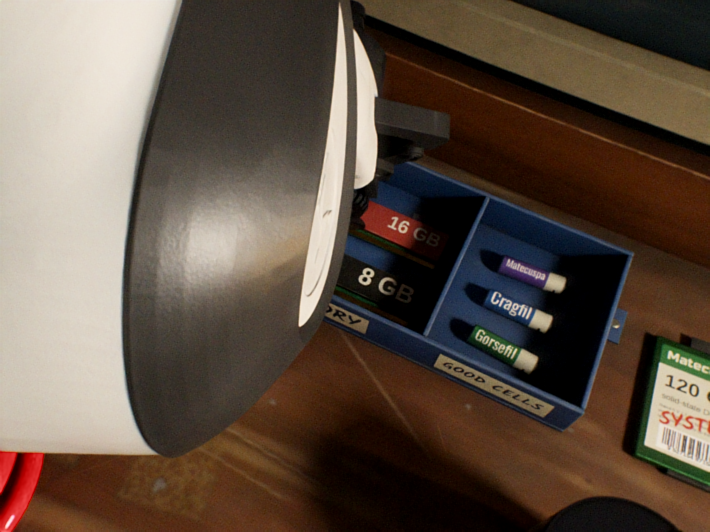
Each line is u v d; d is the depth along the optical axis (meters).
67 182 0.102
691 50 0.492
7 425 0.120
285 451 0.497
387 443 0.507
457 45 0.533
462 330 0.551
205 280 0.109
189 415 0.122
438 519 0.486
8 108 0.100
